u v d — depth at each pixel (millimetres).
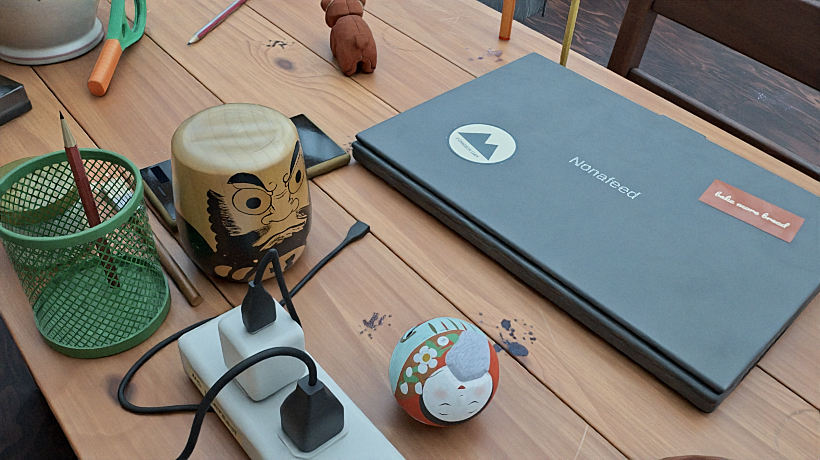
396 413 416
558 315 479
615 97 642
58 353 435
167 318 460
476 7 822
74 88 656
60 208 463
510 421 416
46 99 640
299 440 348
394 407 419
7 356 1363
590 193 537
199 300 468
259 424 368
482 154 566
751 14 732
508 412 421
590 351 457
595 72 724
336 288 487
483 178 544
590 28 2520
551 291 478
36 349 436
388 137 578
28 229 433
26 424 1257
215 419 407
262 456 360
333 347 450
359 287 489
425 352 379
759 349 433
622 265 481
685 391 426
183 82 672
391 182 563
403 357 386
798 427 422
